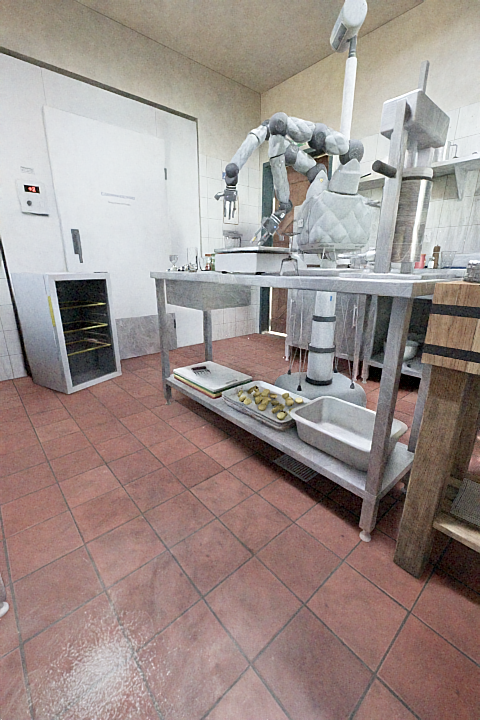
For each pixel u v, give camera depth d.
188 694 0.682
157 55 2.720
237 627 0.808
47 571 0.954
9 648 0.762
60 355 2.134
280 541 1.061
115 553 1.015
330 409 1.445
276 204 3.854
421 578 0.938
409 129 0.845
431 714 0.653
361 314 2.387
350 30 1.447
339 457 1.166
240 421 1.473
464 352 0.712
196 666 0.730
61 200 2.434
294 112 3.232
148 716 0.649
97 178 2.563
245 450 1.583
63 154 2.376
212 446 1.616
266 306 4.210
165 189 2.958
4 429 1.770
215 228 3.511
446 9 2.185
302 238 1.747
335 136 1.419
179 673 0.717
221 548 1.035
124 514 1.172
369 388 2.393
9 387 2.377
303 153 1.762
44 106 2.239
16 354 2.531
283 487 1.320
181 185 3.131
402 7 2.322
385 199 0.912
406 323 0.834
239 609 0.850
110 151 2.581
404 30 2.390
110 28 2.454
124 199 2.737
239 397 1.657
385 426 0.921
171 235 3.182
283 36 2.622
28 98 2.228
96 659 0.741
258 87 3.375
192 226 3.315
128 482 1.348
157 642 0.775
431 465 0.837
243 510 1.195
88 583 0.919
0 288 2.366
